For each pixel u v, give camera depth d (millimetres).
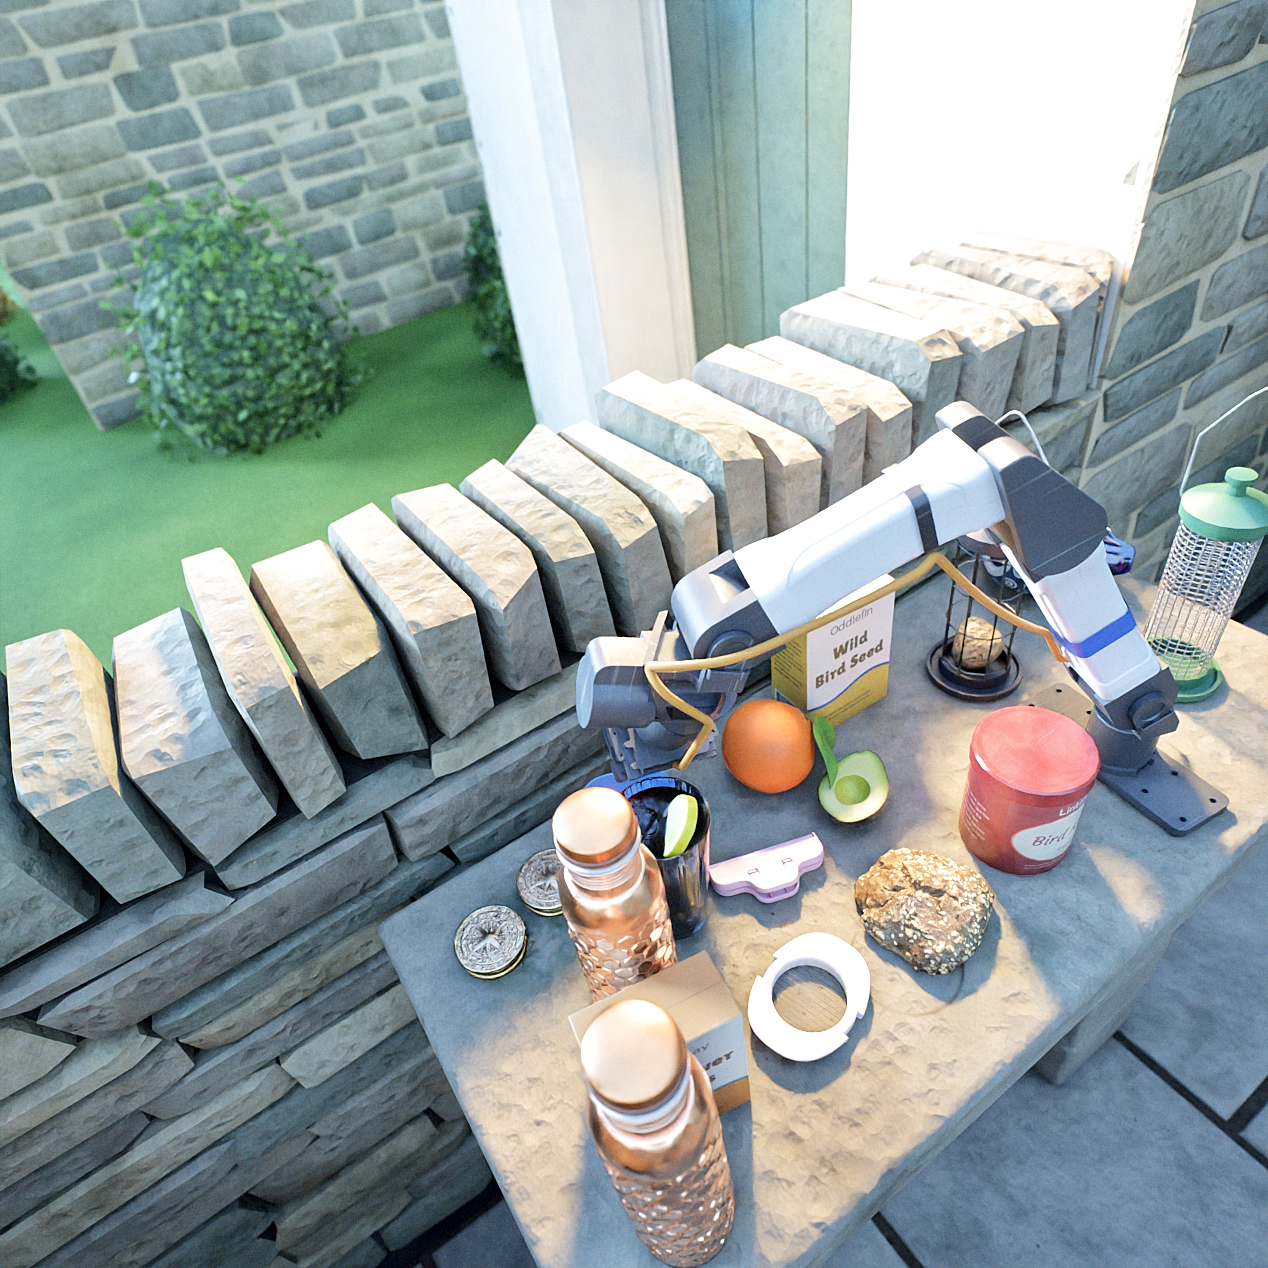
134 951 736
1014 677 955
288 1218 1076
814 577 601
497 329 3721
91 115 3402
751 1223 604
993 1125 1302
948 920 720
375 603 820
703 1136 467
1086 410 1170
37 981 702
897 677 994
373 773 827
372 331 4441
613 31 1947
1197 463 1477
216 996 811
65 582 2929
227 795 722
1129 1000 1287
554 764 916
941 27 1144
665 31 1948
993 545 820
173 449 3677
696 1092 471
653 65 1999
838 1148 632
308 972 879
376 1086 1031
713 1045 581
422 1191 1240
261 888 785
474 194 4378
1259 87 1026
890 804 860
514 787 897
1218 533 778
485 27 2118
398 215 4228
